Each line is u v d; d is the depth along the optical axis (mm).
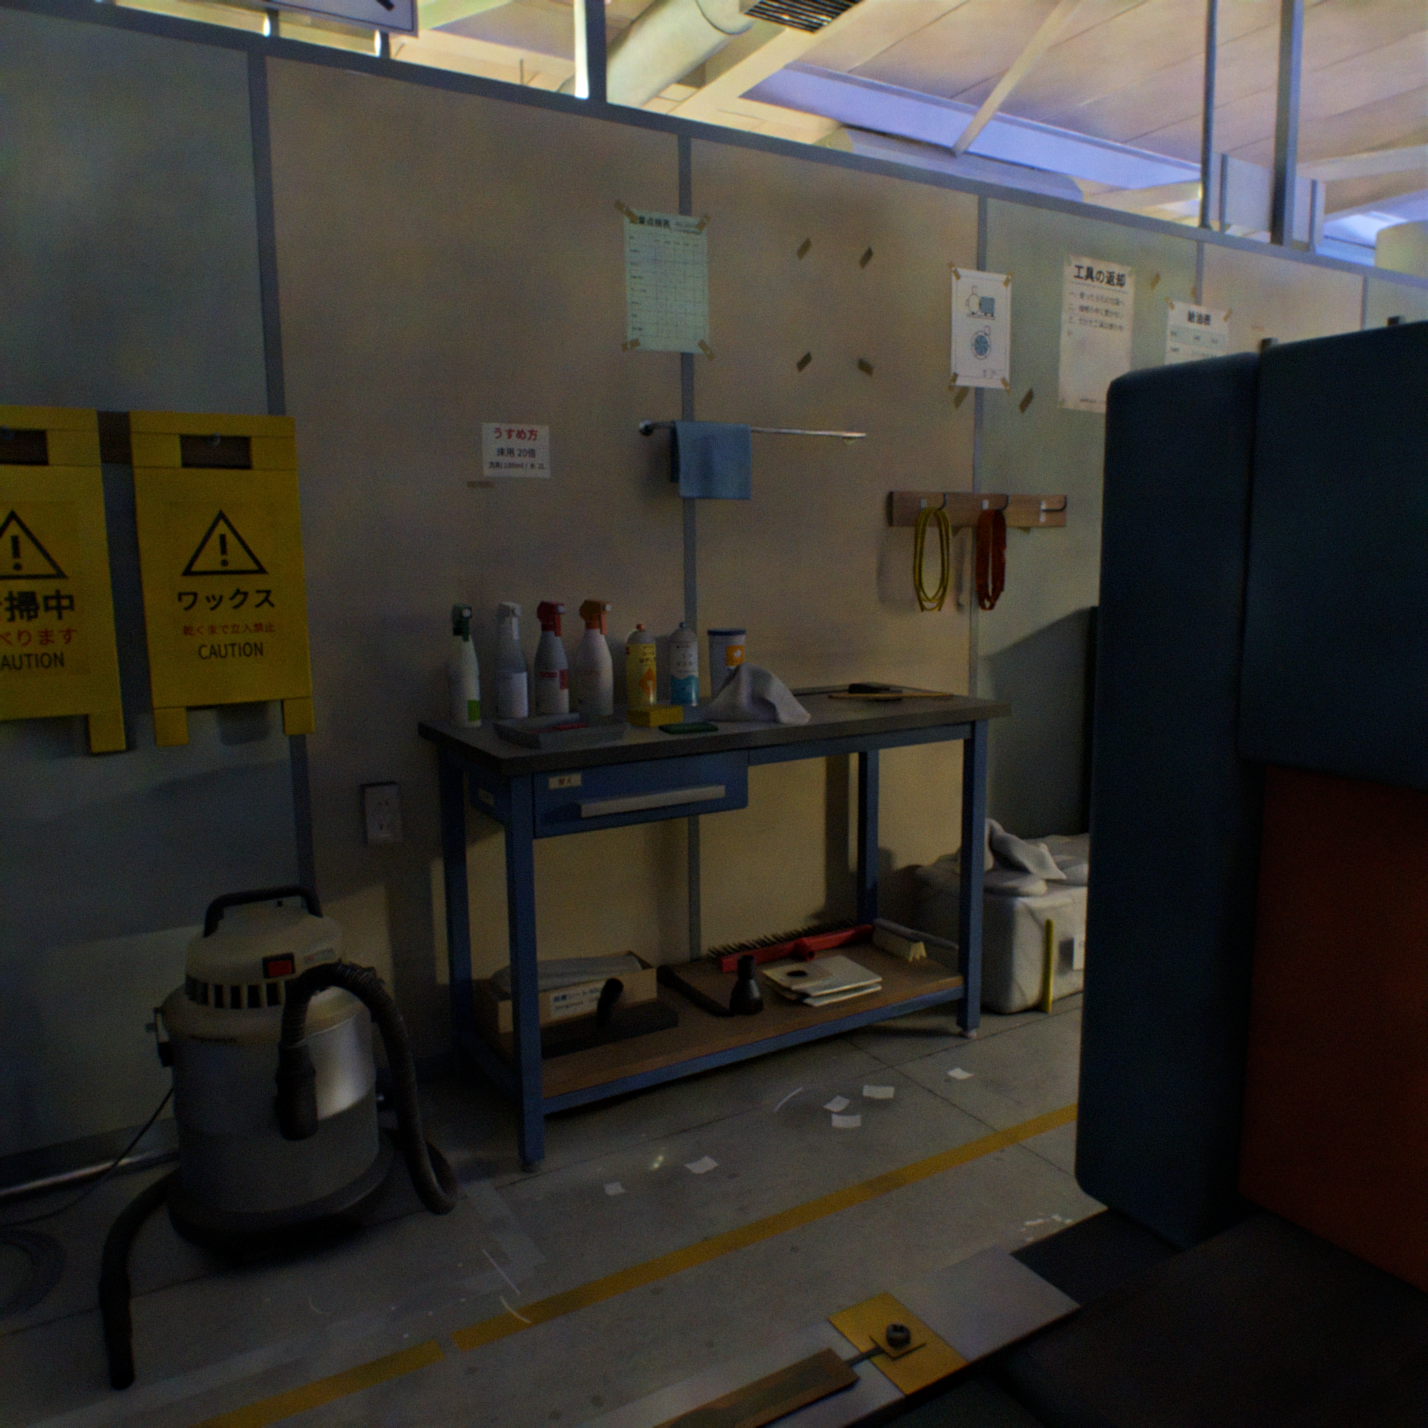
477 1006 2482
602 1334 1650
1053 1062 2506
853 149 4356
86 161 1916
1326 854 460
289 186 2085
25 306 1898
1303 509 437
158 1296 1738
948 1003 2839
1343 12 3934
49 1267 1801
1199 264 3384
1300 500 438
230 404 2080
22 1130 2049
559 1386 1546
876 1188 2021
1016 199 2988
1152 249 3275
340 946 1867
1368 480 414
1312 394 430
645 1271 1794
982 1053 2556
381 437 2227
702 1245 1860
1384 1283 454
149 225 1977
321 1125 1792
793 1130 2228
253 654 2093
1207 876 489
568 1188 2033
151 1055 2148
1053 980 2781
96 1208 1976
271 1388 1544
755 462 2674
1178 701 494
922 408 2911
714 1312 1695
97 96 1912
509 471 2369
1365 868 446
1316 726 440
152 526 1985
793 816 2860
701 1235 1889
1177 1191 516
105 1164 2065
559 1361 1595
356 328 2177
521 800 1980
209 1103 1743
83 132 1908
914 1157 2123
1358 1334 424
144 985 2127
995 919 2741
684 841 2703
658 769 2113
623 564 2531
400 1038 1656
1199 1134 505
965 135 4527
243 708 2158
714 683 2572
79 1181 2040
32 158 1876
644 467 2528
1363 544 418
